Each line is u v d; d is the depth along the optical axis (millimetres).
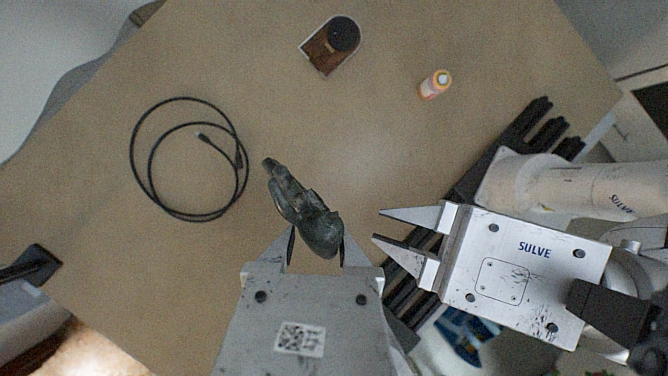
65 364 1279
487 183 472
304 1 458
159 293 464
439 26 490
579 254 155
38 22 328
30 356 1131
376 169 495
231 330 108
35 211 431
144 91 438
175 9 434
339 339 108
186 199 458
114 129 436
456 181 516
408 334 488
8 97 370
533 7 509
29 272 417
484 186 478
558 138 503
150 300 463
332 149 482
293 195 171
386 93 487
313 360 100
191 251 465
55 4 327
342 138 483
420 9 483
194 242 465
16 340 974
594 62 534
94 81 427
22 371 1115
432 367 1521
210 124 449
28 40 344
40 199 430
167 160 450
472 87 506
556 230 159
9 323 829
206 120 453
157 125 444
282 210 179
